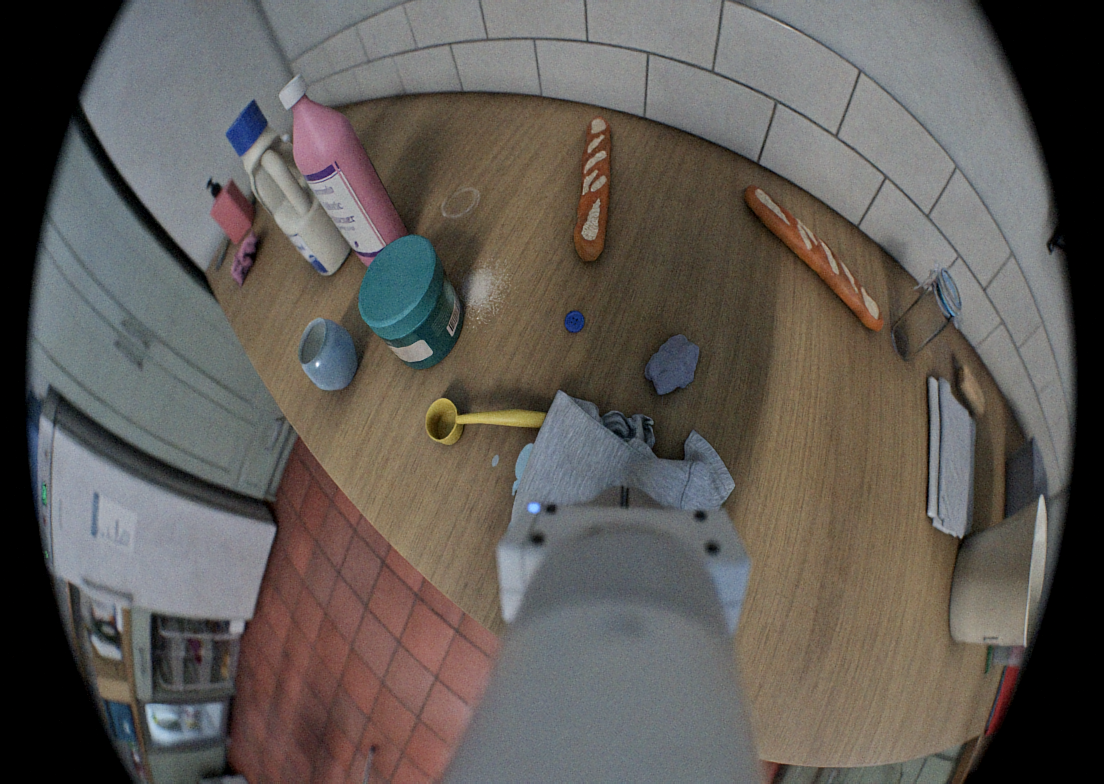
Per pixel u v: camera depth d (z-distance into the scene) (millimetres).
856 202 307
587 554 84
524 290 356
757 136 355
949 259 208
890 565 193
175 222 442
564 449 276
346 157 263
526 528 136
